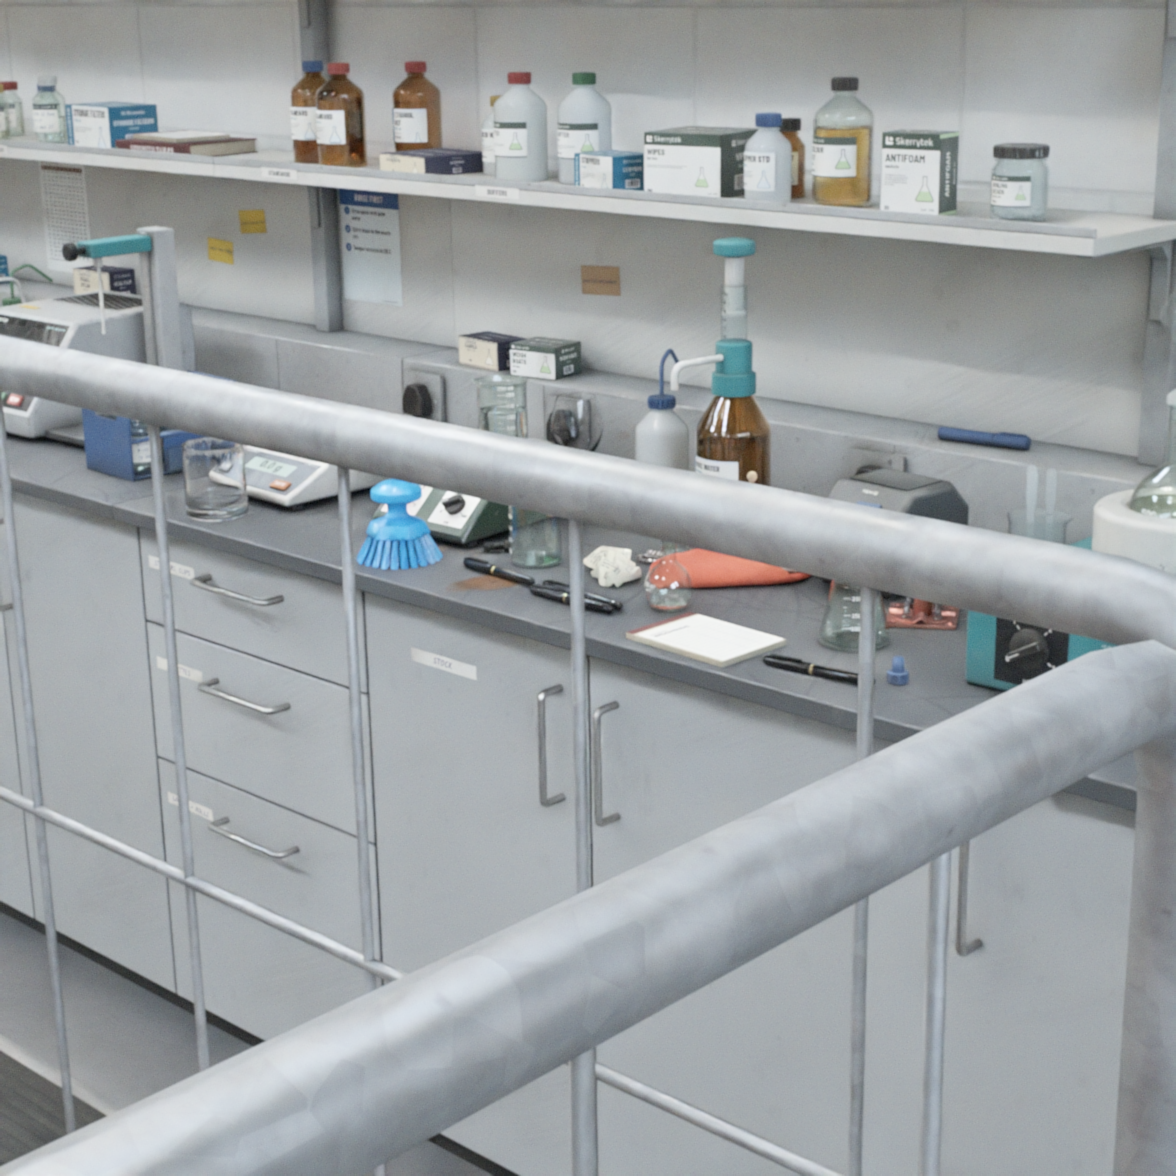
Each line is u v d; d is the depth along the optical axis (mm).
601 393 3037
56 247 4152
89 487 3070
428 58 3322
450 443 574
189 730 3036
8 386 727
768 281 2927
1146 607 434
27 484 3118
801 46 2818
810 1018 2301
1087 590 442
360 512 2903
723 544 511
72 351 707
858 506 489
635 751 2398
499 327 3325
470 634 2553
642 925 284
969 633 2158
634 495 528
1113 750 374
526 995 268
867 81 2757
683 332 3058
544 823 2537
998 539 462
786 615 2415
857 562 482
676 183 2766
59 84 4046
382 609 2661
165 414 663
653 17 2984
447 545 2730
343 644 2735
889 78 2732
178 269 3886
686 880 295
